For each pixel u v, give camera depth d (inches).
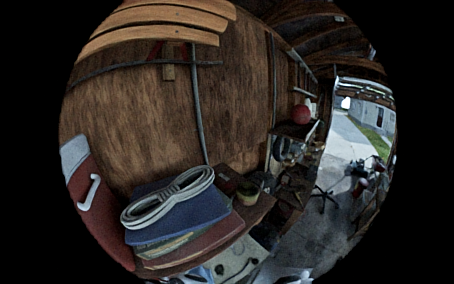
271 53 23.50
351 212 31.28
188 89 13.14
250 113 22.54
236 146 22.10
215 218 6.93
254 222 9.45
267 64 22.74
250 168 35.41
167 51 9.18
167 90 11.46
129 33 3.10
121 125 8.81
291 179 46.70
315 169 42.38
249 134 24.05
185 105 13.47
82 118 4.88
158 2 2.97
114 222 4.54
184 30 5.37
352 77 29.79
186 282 4.93
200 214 7.23
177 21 4.84
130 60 7.47
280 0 12.22
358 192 37.71
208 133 16.93
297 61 33.64
